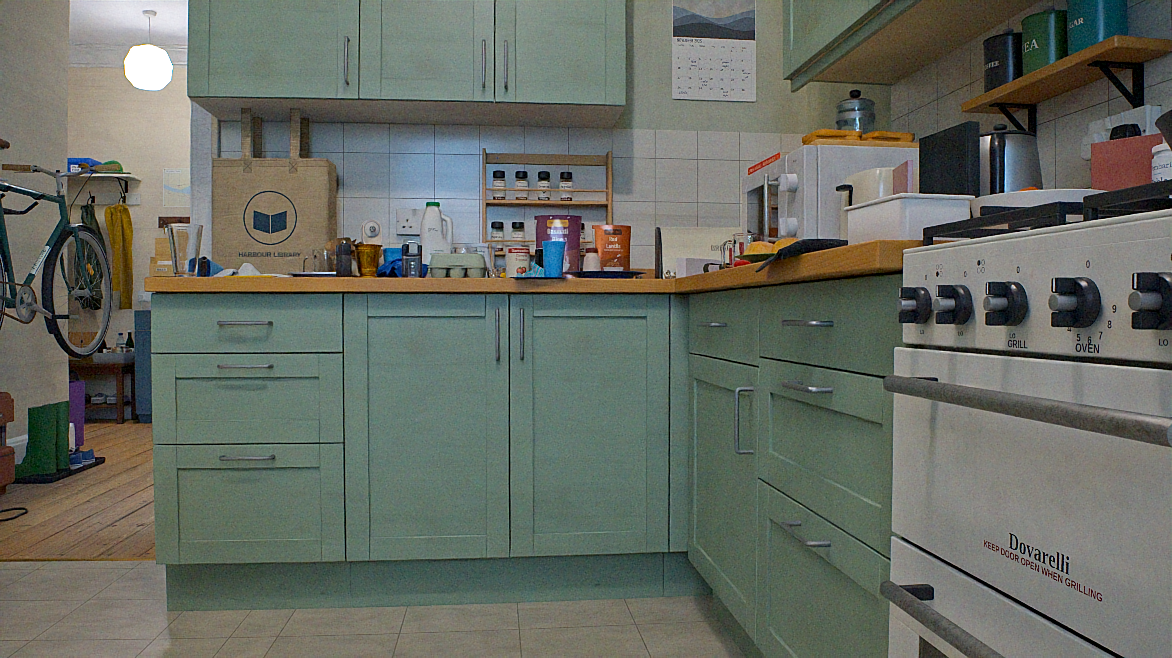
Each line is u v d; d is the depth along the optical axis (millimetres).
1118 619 651
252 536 2197
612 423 2301
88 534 3004
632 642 2058
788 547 1500
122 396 6040
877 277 1131
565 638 2083
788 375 1480
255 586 2260
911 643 991
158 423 2156
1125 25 1359
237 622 2166
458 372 2250
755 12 2904
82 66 6240
